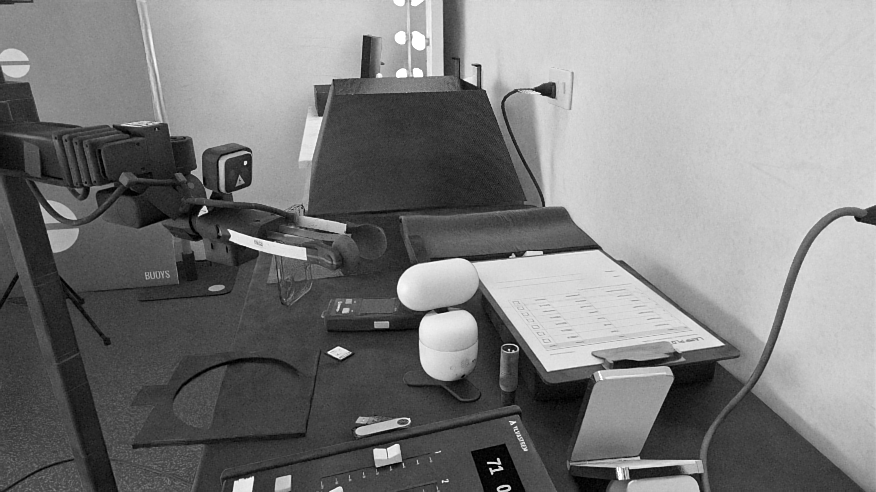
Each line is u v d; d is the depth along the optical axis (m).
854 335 0.552
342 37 2.763
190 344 2.227
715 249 0.748
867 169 0.525
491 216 1.191
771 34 0.626
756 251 0.674
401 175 1.294
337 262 0.571
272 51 2.731
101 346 2.220
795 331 0.624
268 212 0.673
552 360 0.625
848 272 0.553
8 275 2.587
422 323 0.659
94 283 2.658
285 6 2.672
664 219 0.860
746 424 0.610
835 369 0.577
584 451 0.536
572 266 0.861
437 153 1.308
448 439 0.508
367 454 0.503
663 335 0.672
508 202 1.363
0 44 2.399
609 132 1.011
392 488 0.464
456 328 0.640
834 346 0.576
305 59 2.769
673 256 0.844
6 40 2.400
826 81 0.561
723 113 0.712
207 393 1.932
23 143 0.644
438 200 1.307
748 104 0.668
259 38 2.701
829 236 0.571
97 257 2.637
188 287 2.690
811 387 0.609
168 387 0.674
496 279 0.821
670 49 0.812
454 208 1.346
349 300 0.833
